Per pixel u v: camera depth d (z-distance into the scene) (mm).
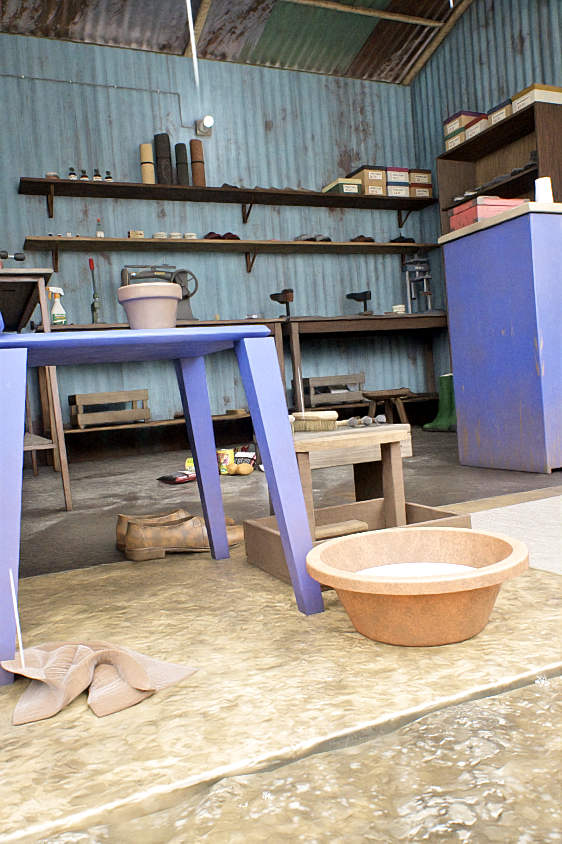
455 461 2764
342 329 4471
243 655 883
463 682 753
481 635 886
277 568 1229
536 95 3837
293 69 5069
